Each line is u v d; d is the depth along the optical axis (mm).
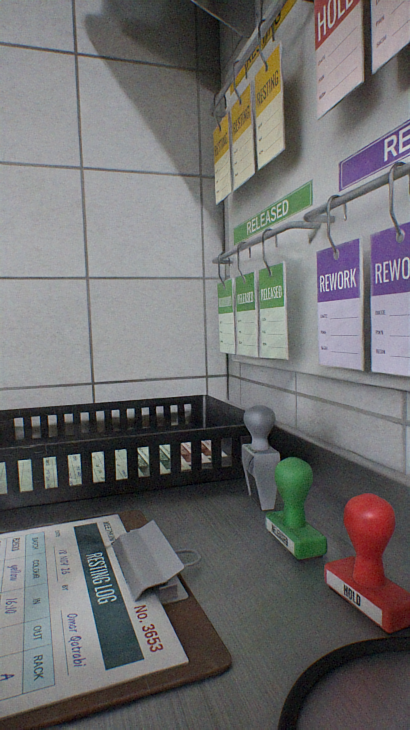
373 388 442
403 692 223
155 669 236
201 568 343
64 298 751
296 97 529
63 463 476
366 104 411
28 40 708
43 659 246
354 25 370
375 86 398
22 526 427
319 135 487
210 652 250
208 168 805
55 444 471
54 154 731
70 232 747
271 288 543
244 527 411
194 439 517
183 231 800
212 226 814
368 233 418
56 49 722
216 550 370
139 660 243
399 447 412
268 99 525
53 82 723
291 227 490
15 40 703
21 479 542
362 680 231
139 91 762
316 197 499
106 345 776
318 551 348
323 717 210
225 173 672
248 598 304
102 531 401
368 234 418
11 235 722
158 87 770
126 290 779
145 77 763
